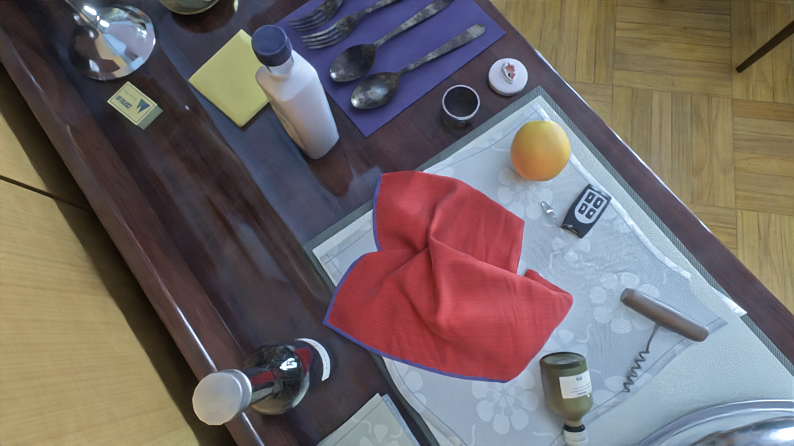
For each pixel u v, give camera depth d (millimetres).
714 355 485
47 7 635
